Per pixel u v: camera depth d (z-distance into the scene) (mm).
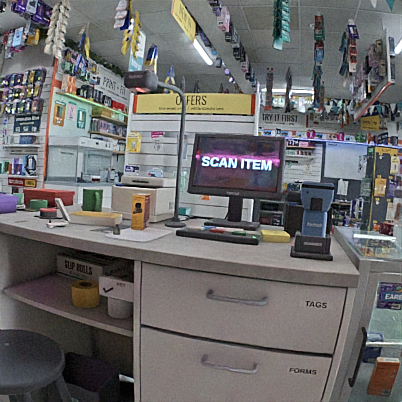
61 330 1253
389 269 629
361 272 646
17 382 568
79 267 1127
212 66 5186
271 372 685
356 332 651
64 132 4315
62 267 1160
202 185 1161
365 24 3038
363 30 3191
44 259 1154
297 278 645
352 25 2788
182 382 745
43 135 3964
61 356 719
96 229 912
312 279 636
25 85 3830
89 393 1013
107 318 866
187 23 2532
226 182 1141
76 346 1357
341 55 4063
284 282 672
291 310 669
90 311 896
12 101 3934
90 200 1185
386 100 5847
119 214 1060
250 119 2623
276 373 682
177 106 2797
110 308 881
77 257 1167
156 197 1105
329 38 3590
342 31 3332
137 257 737
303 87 5885
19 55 4104
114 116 5256
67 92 4017
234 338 705
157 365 760
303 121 7198
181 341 739
